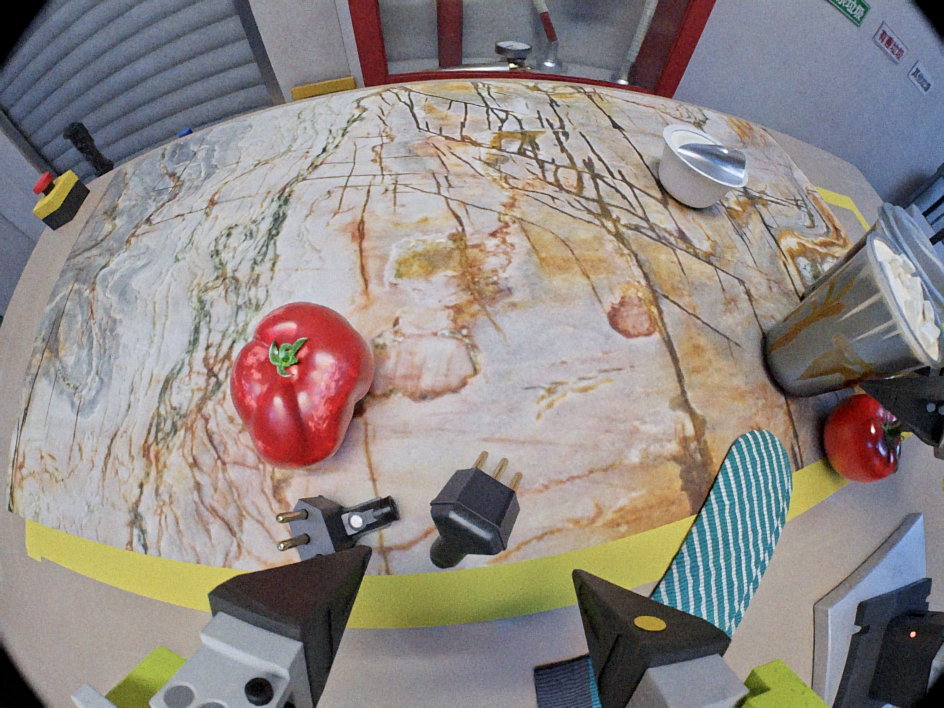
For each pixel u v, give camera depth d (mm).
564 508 171
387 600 149
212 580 141
